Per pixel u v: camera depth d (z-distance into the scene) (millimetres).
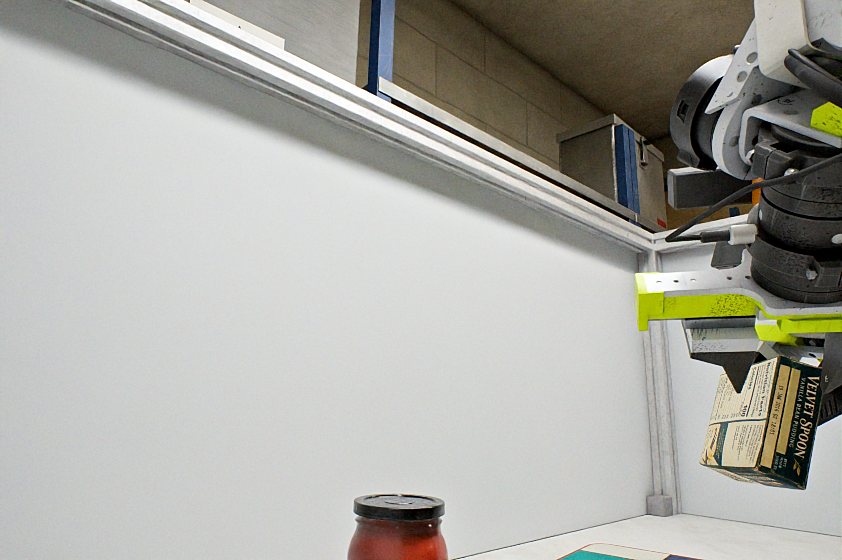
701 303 347
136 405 520
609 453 1077
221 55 596
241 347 599
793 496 1029
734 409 453
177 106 591
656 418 1201
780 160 269
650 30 2072
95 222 520
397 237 781
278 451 609
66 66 523
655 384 1220
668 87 2431
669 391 1211
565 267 1072
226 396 579
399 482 717
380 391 718
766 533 983
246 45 618
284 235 656
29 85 500
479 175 885
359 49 1614
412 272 790
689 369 1203
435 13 1882
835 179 261
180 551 526
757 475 403
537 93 2258
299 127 695
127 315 526
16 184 482
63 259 497
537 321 981
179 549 526
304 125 701
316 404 651
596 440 1052
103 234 523
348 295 707
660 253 1288
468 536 786
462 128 1161
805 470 387
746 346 347
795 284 308
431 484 753
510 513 854
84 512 479
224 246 603
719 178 377
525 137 2146
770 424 398
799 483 385
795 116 278
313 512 627
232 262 607
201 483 549
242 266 614
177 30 562
